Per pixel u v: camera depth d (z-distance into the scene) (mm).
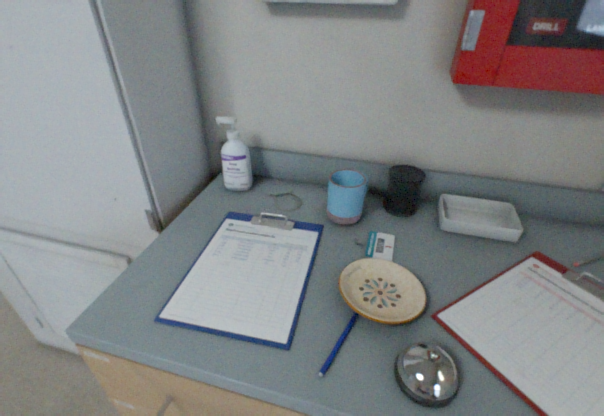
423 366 437
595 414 429
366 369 482
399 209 779
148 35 673
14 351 1480
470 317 550
